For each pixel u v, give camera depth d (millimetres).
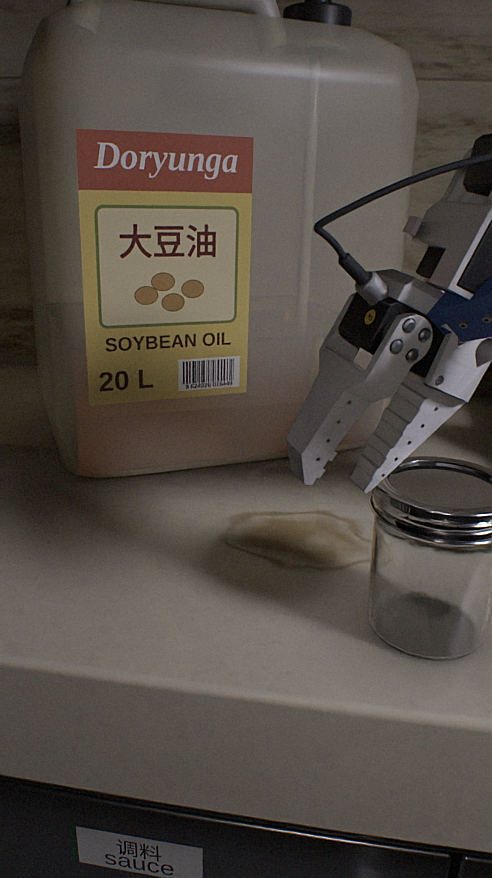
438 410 319
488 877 369
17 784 407
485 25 673
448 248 282
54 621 369
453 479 352
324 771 329
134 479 549
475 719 308
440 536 314
